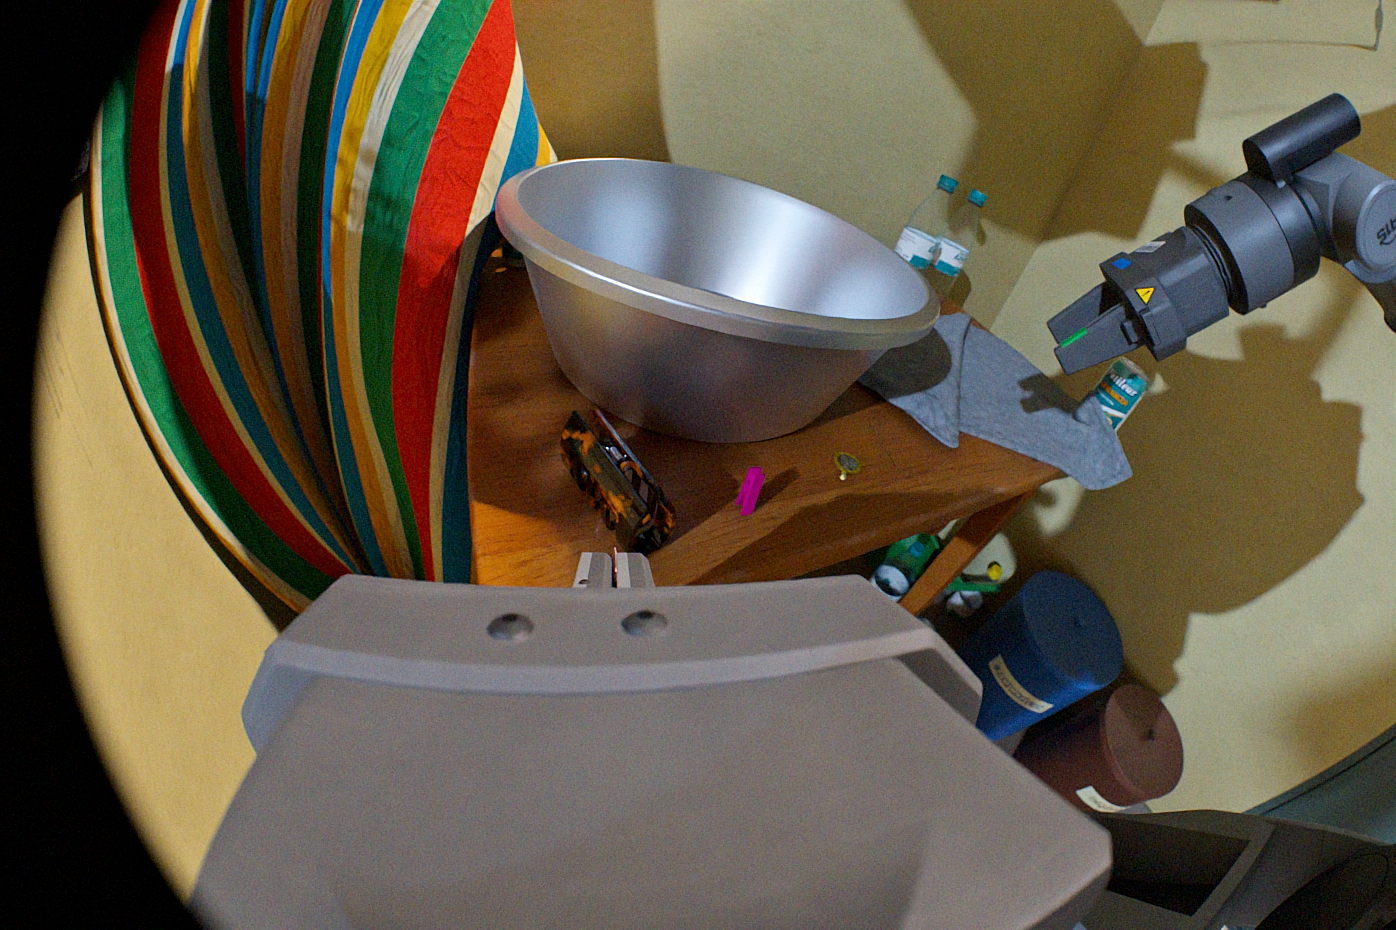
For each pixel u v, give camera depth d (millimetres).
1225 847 145
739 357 250
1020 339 1105
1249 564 708
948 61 574
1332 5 314
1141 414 888
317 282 280
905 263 420
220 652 176
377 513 425
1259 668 669
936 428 441
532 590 58
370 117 175
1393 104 308
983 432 497
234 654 203
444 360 312
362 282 243
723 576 252
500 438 253
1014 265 1034
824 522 313
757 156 557
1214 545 771
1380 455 486
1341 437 552
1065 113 760
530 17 290
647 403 284
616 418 310
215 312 168
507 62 241
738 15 404
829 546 300
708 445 327
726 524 280
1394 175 366
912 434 444
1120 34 654
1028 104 704
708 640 55
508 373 296
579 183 350
